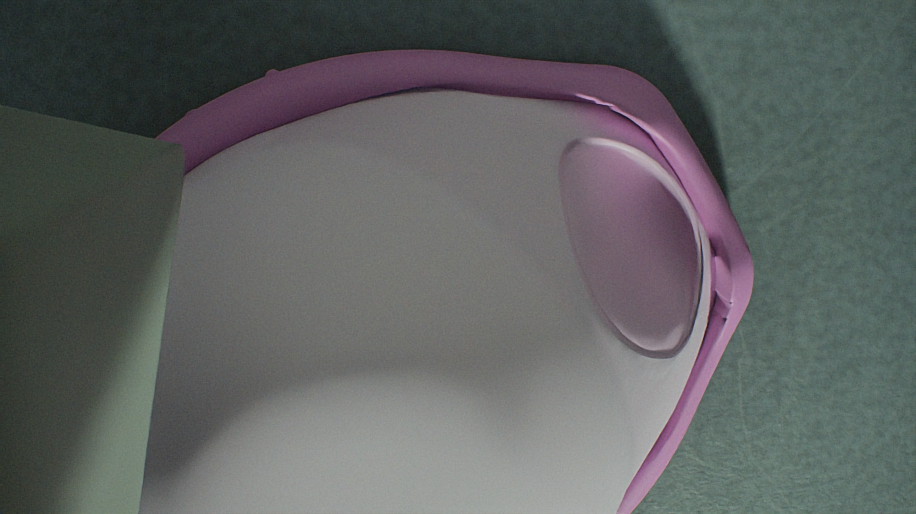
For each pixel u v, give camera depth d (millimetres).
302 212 84
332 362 79
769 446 119
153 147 53
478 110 95
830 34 104
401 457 80
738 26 103
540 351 84
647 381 96
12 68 100
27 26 99
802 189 109
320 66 97
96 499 54
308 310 80
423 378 80
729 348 114
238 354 80
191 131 97
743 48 104
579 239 91
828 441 119
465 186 89
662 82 104
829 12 103
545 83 97
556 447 85
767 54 104
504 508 83
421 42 102
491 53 103
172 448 82
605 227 97
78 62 101
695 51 104
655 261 104
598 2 102
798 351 115
